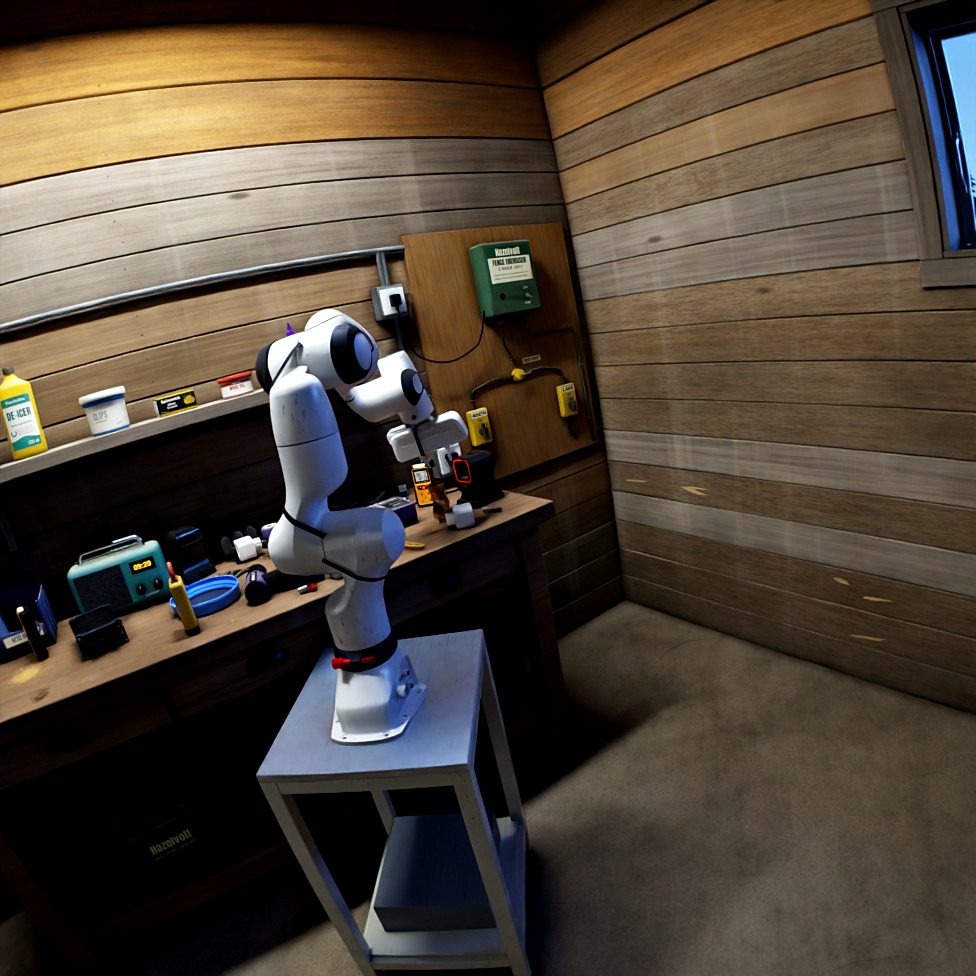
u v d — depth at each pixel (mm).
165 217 1551
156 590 1442
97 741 1114
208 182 1601
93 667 1141
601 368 2513
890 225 1378
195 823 1335
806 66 1381
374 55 1819
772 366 1850
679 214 1944
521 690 1899
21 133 1268
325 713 1118
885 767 1463
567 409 2424
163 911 1221
